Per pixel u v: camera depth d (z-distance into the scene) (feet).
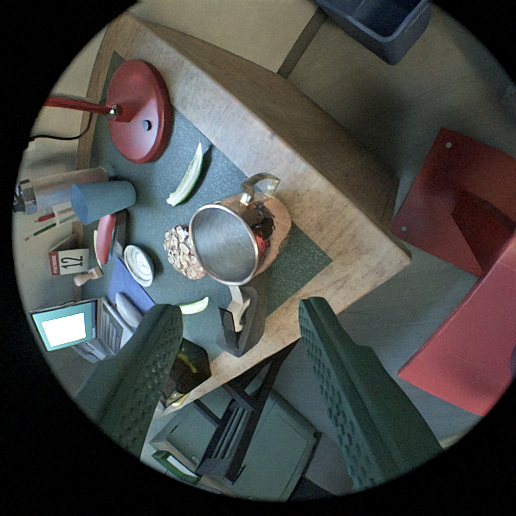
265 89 1.691
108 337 2.607
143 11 1.258
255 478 3.872
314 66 2.944
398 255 0.854
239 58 2.102
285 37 2.493
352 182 1.284
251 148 0.981
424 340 3.480
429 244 2.988
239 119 0.962
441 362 0.951
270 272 1.140
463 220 2.257
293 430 4.985
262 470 4.055
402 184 2.956
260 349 1.390
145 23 1.053
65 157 1.639
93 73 1.308
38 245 1.958
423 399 3.822
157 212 1.405
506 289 0.751
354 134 3.018
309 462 4.720
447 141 2.535
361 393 0.164
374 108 2.811
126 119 1.134
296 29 2.505
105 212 1.291
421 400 3.847
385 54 2.128
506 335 0.790
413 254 3.168
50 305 2.705
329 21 2.670
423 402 3.841
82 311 2.198
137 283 1.808
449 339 0.905
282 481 4.051
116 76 1.130
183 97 1.051
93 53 1.234
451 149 2.543
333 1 2.153
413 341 3.570
